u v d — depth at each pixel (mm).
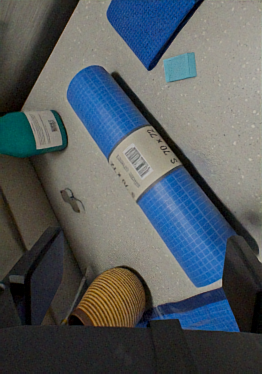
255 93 267
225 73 282
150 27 319
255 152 276
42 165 564
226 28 274
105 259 477
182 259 279
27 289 95
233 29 270
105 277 397
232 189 299
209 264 259
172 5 295
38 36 468
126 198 414
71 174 500
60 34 490
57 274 127
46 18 443
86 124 345
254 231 291
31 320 98
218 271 255
